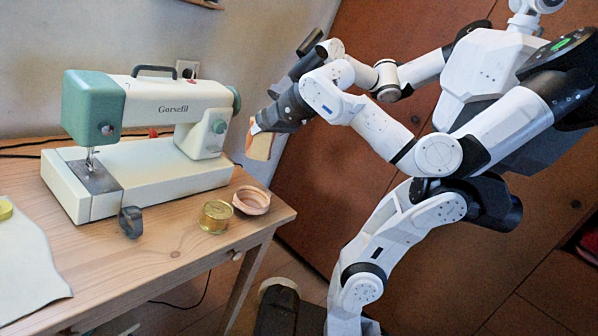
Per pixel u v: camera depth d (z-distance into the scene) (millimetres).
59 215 673
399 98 1105
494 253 1284
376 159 1512
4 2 680
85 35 820
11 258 562
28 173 741
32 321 493
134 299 666
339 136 1607
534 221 1191
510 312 1283
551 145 759
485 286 1321
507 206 870
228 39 1149
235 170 1069
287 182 1846
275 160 1834
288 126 812
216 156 932
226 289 1586
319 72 644
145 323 1312
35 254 582
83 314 536
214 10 1047
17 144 799
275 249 1950
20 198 675
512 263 1253
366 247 984
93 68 874
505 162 783
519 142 575
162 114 728
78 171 691
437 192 870
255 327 1348
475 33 821
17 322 485
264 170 1804
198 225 792
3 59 728
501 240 1262
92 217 675
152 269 643
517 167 803
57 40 782
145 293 683
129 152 814
